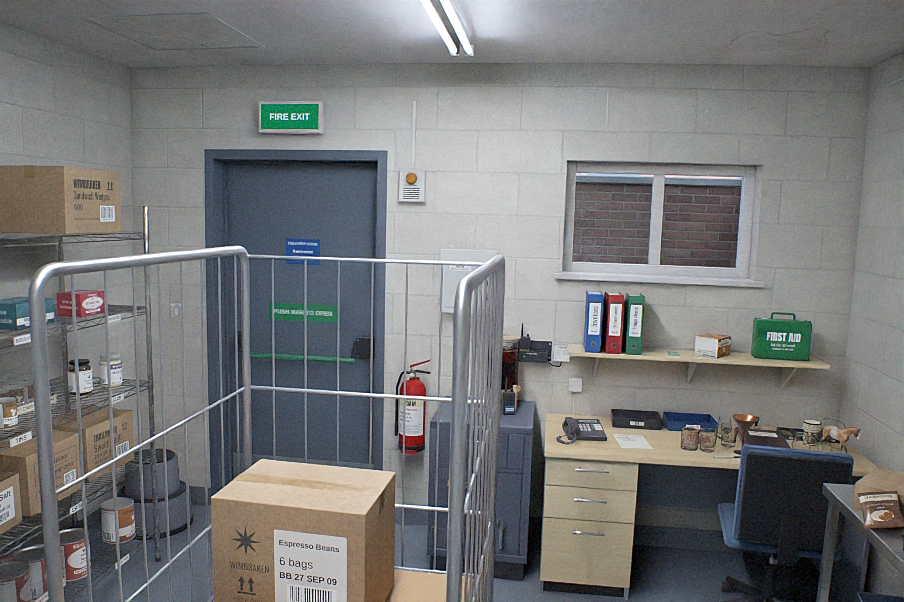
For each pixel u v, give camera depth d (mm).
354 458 4191
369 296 4053
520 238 3740
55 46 3317
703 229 5745
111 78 3772
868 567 3180
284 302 4132
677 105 3541
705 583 3440
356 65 3751
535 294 3766
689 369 3663
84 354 3665
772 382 3643
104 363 3206
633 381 3748
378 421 3977
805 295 3565
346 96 3779
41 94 3244
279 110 3770
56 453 2847
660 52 3297
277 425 4236
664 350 3651
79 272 1164
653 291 3675
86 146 3598
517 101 3654
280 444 4249
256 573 1538
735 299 3619
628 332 3497
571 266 3839
